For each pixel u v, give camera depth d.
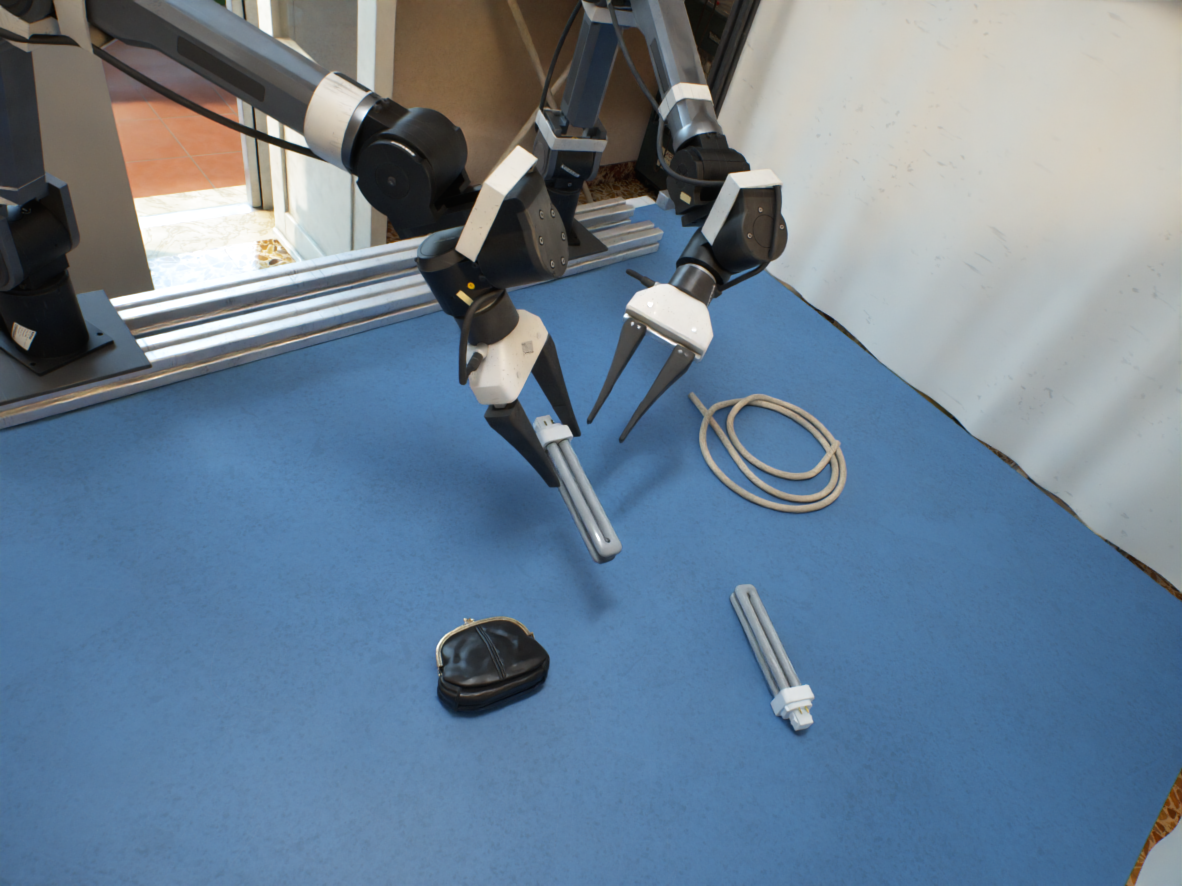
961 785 0.773
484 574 0.791
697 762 0.715
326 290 0.999
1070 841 0.763
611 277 1.225
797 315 1.296
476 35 2.279
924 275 1.162
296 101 0.514
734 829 0.682
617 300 1.186
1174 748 0.878
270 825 0.591
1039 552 1.047
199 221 2.277
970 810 0.757
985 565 1.001
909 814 0.737
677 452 0.991
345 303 0.965
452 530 0.818
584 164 1.080
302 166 1.996
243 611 0.698
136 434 0.795
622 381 1.058
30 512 0.709
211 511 0.758
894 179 1.149
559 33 2.465
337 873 0.581
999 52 0.994
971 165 1.063
